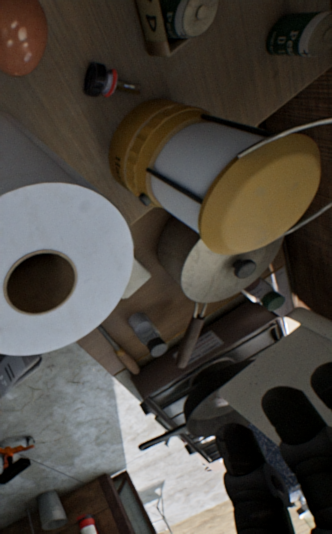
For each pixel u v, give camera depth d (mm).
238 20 368
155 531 2847
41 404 2275
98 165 439
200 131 316
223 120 312
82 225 181
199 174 297
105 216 181
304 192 276
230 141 286
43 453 2726
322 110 499
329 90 470
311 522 7020
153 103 383
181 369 765
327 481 98
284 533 103
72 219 178
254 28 376
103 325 724
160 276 666
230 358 834
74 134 408
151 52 362
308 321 649
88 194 171
